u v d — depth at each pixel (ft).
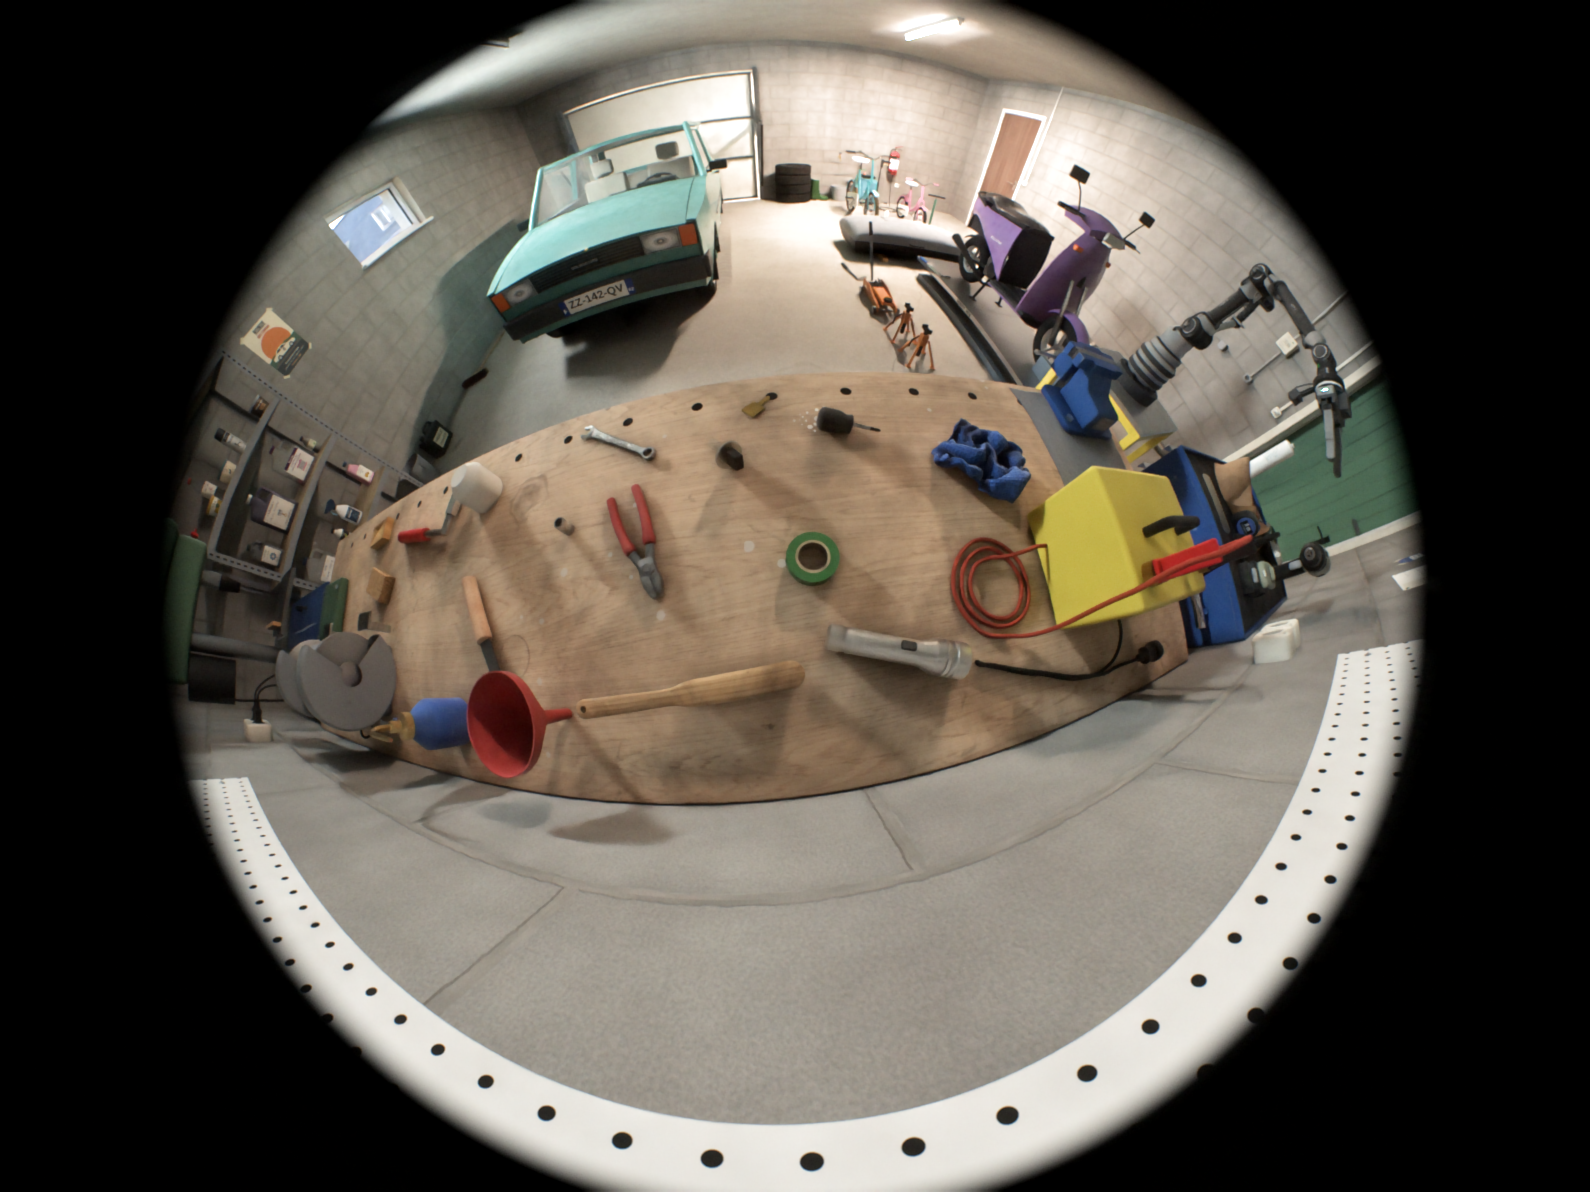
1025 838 0.505
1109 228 1.513
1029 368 4.625
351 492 2.774
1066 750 0.864
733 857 0.679
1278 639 0.442
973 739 1.087
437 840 0.458
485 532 1.303
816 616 1.202
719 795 1.048
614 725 1.102
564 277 3.502
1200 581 0.729
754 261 6.484
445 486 1.399
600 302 4.245
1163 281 2.738
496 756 0.748
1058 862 0.381
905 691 1.137
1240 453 2.824
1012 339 4.864
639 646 1.175
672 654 1.169
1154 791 0.411
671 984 0.256
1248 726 0.333
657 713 1.117
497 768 0.715
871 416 1.425
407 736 0.711
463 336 4.964
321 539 2.148
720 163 3.356
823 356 5.255
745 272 6.276
